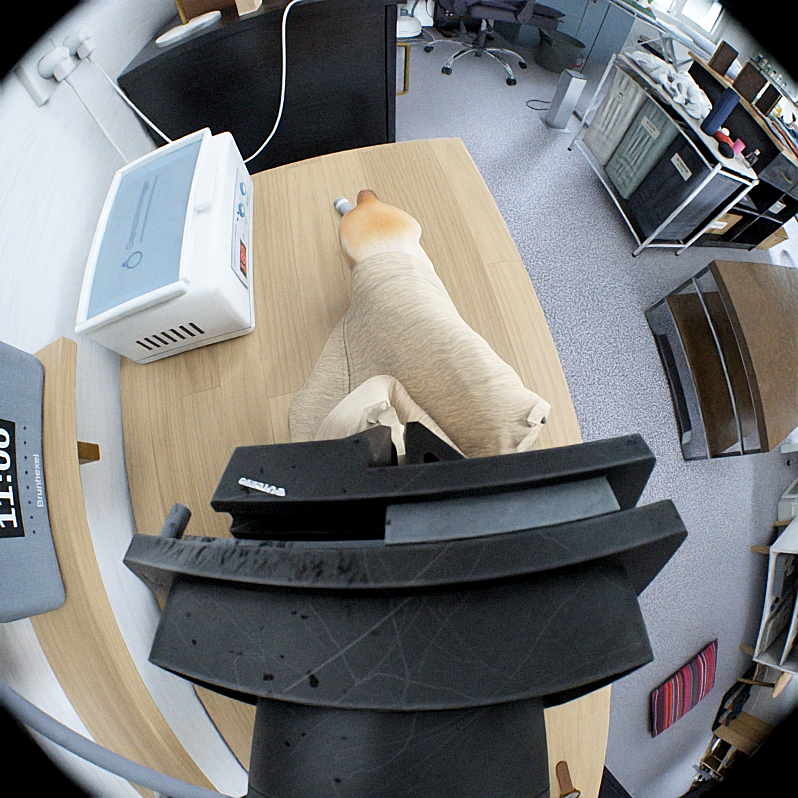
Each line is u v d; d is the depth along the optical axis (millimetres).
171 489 290
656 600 935
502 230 345
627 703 833
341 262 334
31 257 177
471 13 962
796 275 754
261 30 265
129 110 299
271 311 324
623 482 59
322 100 437
